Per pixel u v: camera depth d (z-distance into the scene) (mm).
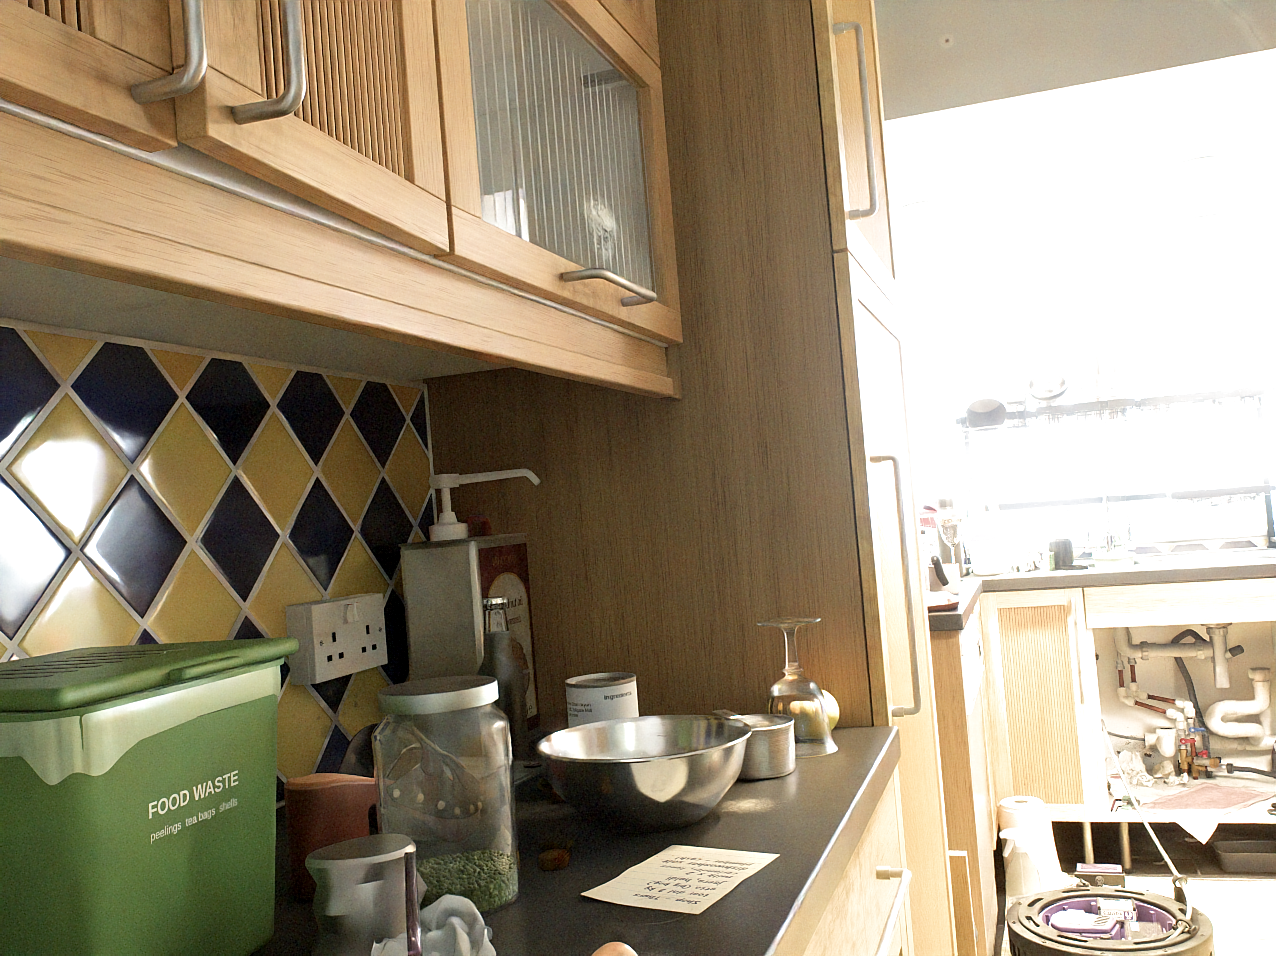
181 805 727
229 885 771
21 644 942
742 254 1466
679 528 1493
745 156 1464
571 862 952
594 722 1194
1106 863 3547
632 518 1514
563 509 1546
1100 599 3385
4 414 946
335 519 1377
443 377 1605
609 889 871
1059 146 2900
